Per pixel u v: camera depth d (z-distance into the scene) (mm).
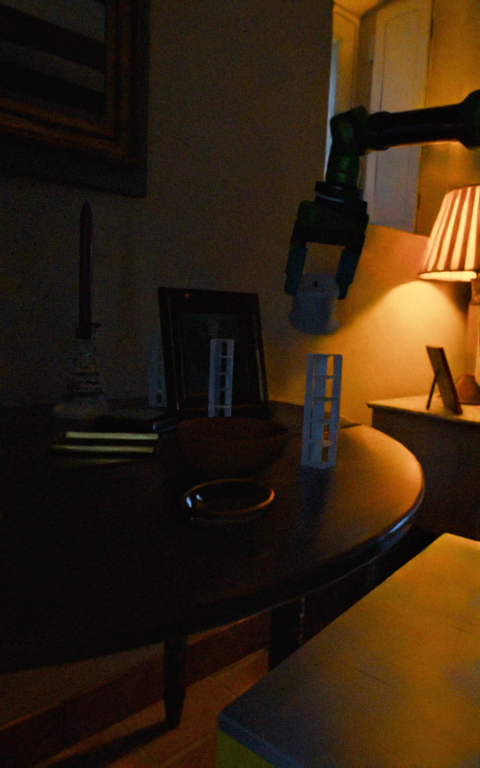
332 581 407
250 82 1270
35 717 1086
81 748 1145
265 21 1278
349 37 2053
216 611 341
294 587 377
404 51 1952
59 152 967
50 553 393
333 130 753
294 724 464
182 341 911
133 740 1174
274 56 1309
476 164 2011
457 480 1487
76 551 398
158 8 1094
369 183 2069
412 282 1820
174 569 378
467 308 2093
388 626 619
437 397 1840
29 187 969
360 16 2076
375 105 2033
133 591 346
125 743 1165
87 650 306
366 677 529
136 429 755
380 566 1874
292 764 427
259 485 500
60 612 319
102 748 1147
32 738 1087
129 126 1032
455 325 2047
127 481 564
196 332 936
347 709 484
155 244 1153
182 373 905
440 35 1918
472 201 1588
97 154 988
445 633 610
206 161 1214
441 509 1525
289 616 914
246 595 355
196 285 1235
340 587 1730
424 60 1906
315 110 1422
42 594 337
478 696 509
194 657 1351
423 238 1849
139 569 375
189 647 1336
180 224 1188
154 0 1086
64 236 1022
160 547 412
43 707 1105
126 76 1020
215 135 1222
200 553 404
